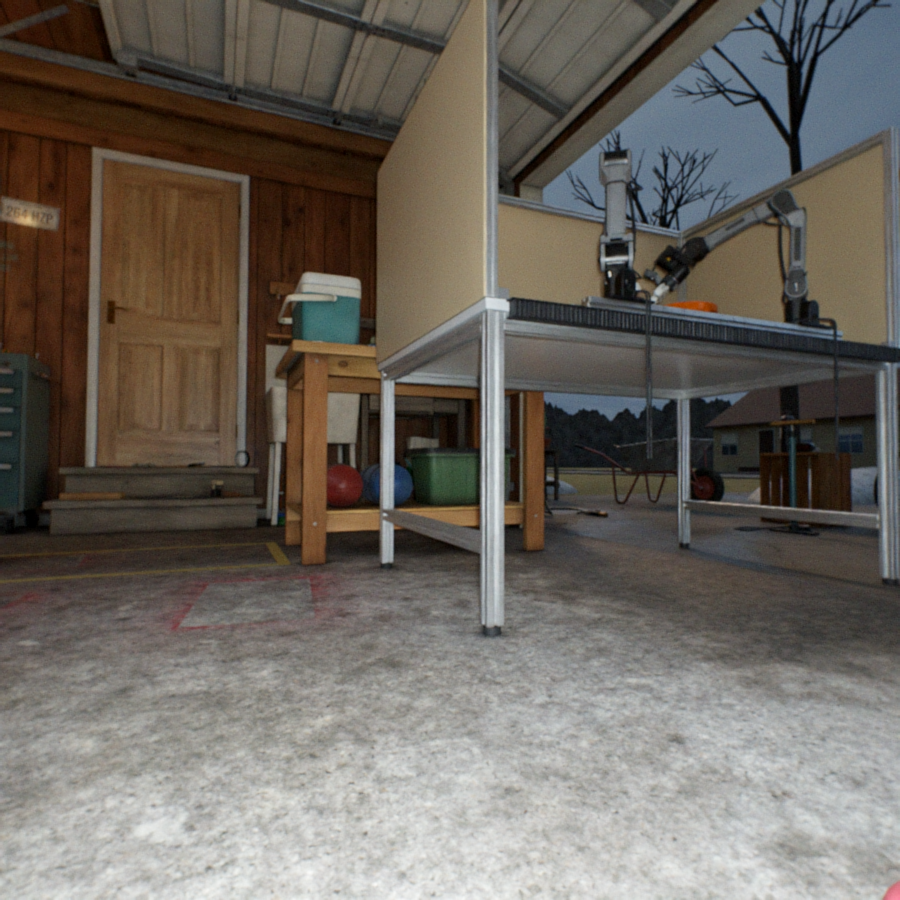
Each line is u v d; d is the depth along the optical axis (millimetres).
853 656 1146
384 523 2096
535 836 588
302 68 2766
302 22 2478
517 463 3487
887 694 956
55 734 805
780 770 717
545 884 521
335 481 2344
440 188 1540
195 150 3876
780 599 1632
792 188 2221
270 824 606
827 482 3548
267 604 1553
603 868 542
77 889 513
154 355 3769
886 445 1846
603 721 852
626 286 1448
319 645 1204
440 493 2561
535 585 1810
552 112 2847
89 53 3250
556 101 2795
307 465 2173
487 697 938
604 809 634
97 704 906
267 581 1857
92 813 624
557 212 2450
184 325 3840
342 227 4275
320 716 865
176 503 3236
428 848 569
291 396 2702
